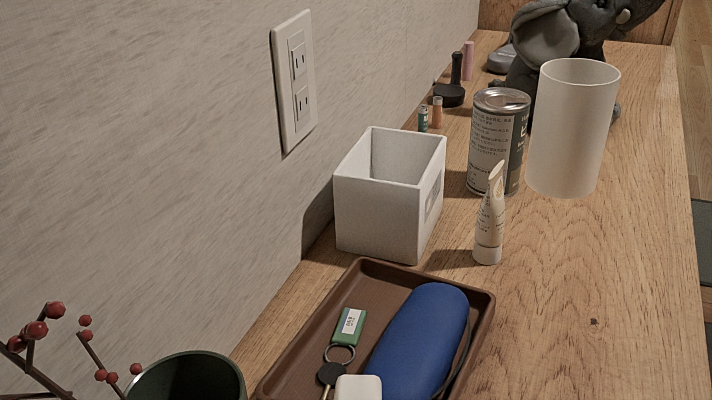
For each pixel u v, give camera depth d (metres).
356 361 0.527
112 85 0.353
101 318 0.381
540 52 0.851
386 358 0.479
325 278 0.631
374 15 0.733
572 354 0.535
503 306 0.589
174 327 0.458
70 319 0.357
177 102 0.412
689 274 0.622
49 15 0.305
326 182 0.688
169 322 0.451
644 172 0.795
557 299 0.595
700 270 1.910
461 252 0.662
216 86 0.451
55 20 0.309
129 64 0.363
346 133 0.718
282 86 0.535
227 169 0.487
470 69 1.067
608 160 0.824
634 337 0.551
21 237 0.314
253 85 0.500
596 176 0.746
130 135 0.375
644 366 0.522
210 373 0.384
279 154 0.567
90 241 0.360
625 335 0.553
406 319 0.517
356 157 0.671
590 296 0.598
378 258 0.657
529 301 0.594
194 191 0.450
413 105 0.974
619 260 0.643
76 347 0.366
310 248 0.676
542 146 0.728
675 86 1.030
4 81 0.289
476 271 0.634
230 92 0.470
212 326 0.510
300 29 0.547
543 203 0.739
